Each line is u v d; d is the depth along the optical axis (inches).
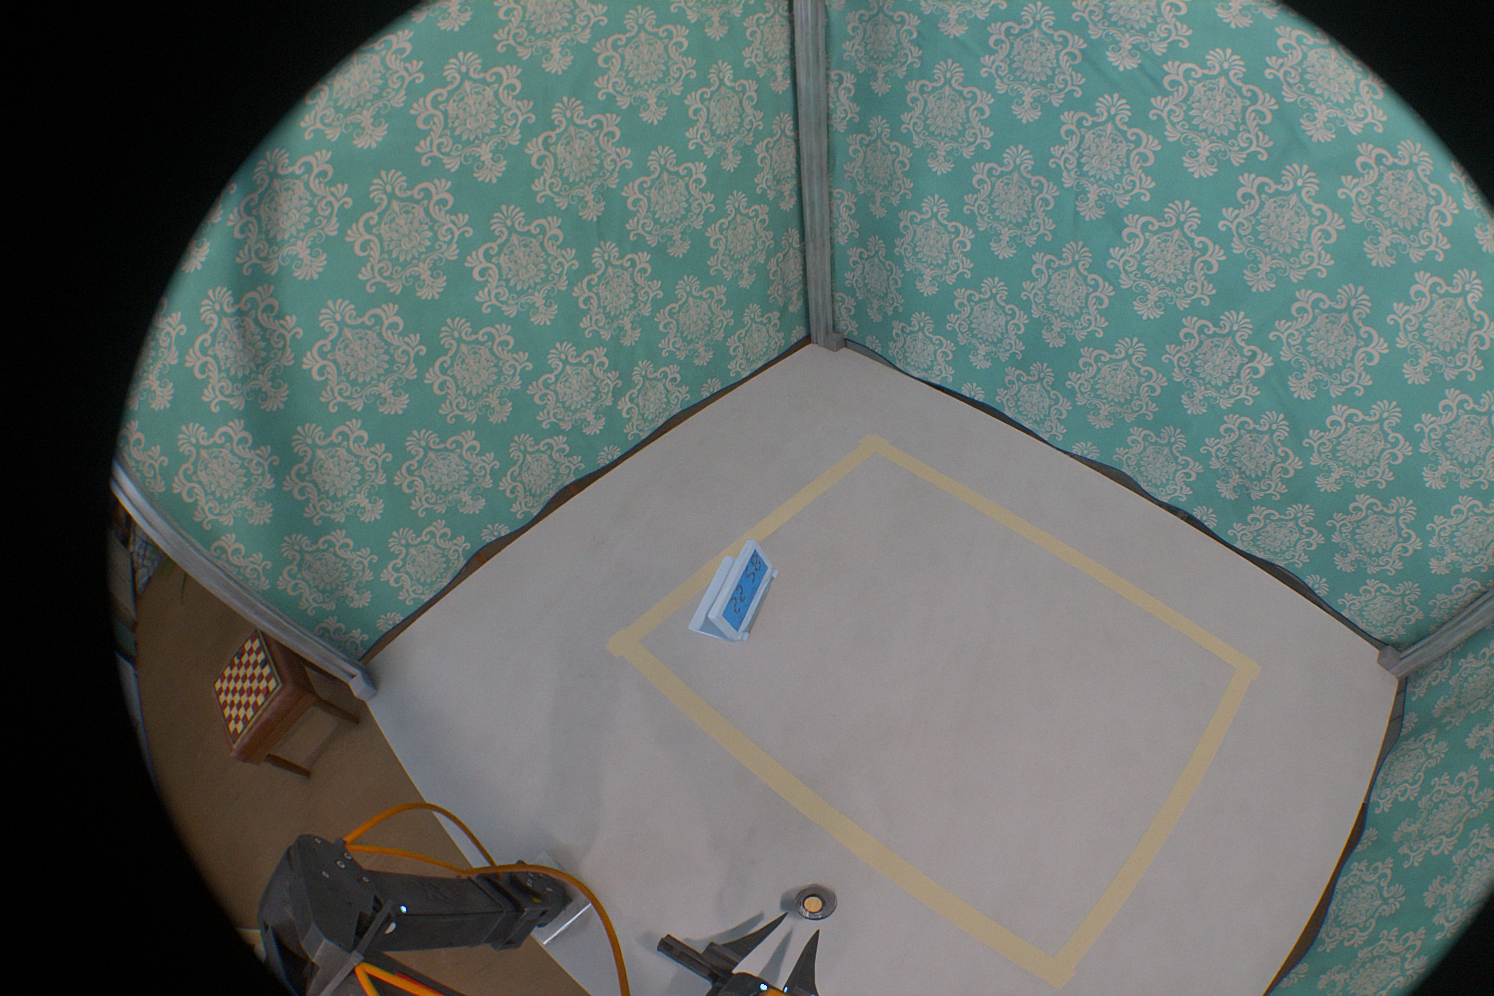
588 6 14.39
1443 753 17.62
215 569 15.36
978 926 20.26
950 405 38.05
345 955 5.59
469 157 16.54
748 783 23.99
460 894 12.92
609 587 29.75
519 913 15.02
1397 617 25.21
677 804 23.32
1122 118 18.46
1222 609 28.93
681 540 31.54
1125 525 32.27
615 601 29.26
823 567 30.55
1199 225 20.36
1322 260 17.55
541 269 23.14
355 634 25.65
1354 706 25.01
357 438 20.84
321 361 17.34
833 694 26.49
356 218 14.53
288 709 44.82
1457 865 11.59
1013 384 35.05
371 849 10.72
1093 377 30.17
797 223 34.03
